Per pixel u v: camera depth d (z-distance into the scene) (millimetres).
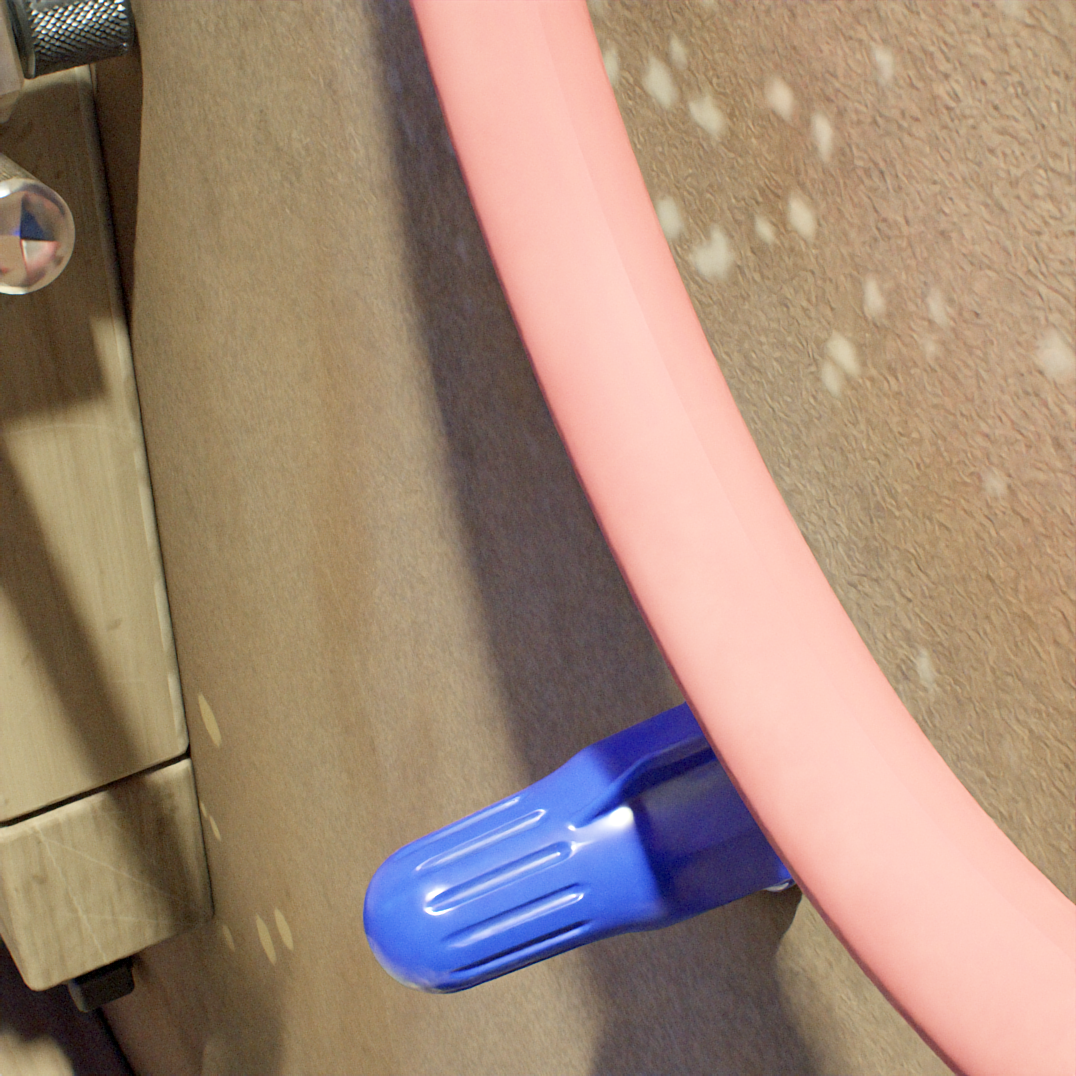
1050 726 168
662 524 161
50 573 381
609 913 202
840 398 179
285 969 414
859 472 180
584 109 168
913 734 153
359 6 238
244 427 325
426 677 290
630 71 192
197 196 309
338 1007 388
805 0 165
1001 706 173
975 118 152
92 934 435
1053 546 160
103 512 379
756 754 154
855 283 172
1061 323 151
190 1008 509
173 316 339
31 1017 626
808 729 152
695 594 159
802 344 181
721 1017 241
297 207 275
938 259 161
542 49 168
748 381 191
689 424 163
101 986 544
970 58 151
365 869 345
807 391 183
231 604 364
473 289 236
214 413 336
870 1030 211
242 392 320
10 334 351
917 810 148
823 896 150
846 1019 214
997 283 156
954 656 176
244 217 294
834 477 184
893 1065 209
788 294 181
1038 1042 135
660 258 168
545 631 249
